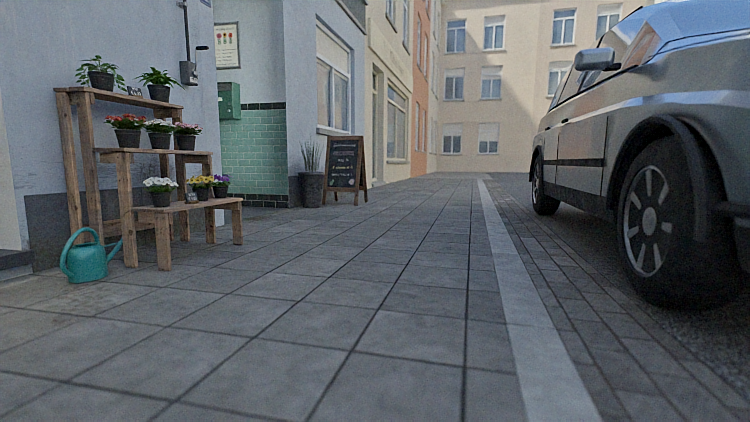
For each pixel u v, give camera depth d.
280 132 4.125
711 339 1.152
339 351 1.054
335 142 4.647
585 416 0.795
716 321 1.282
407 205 4.574
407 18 11.033
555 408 0.819
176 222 2.617
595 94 2.166
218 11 4.124
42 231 1.820
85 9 1.987
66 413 0.805
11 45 1.688
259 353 1.041
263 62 4.069
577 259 2.076
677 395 0.875
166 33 2.489
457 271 1.826
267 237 2.617
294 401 0.835
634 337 1.161
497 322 1.256
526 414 0.800
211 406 0.823
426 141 16.128
